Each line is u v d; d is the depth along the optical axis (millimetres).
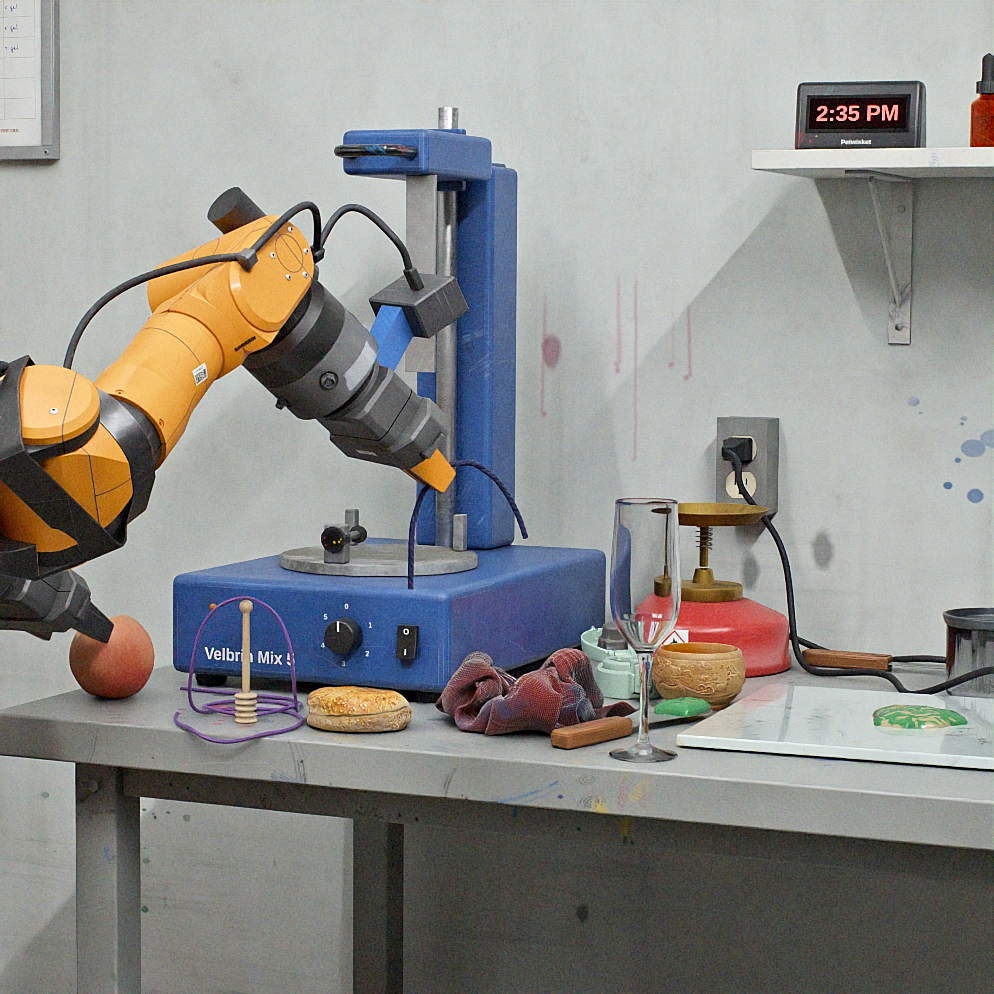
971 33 2618
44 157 3058
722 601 2565
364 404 1939
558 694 2165
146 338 1784
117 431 1697
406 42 2875
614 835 2122
